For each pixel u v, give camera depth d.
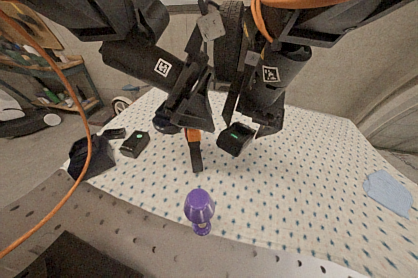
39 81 2.065
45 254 0.193
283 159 0.417
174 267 0.226
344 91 1.121
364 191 0.331
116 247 0.241
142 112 0.583
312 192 0.336
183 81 0.175
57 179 0.338
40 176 1.222
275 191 0.341
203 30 0.127
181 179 0.362
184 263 0.232
